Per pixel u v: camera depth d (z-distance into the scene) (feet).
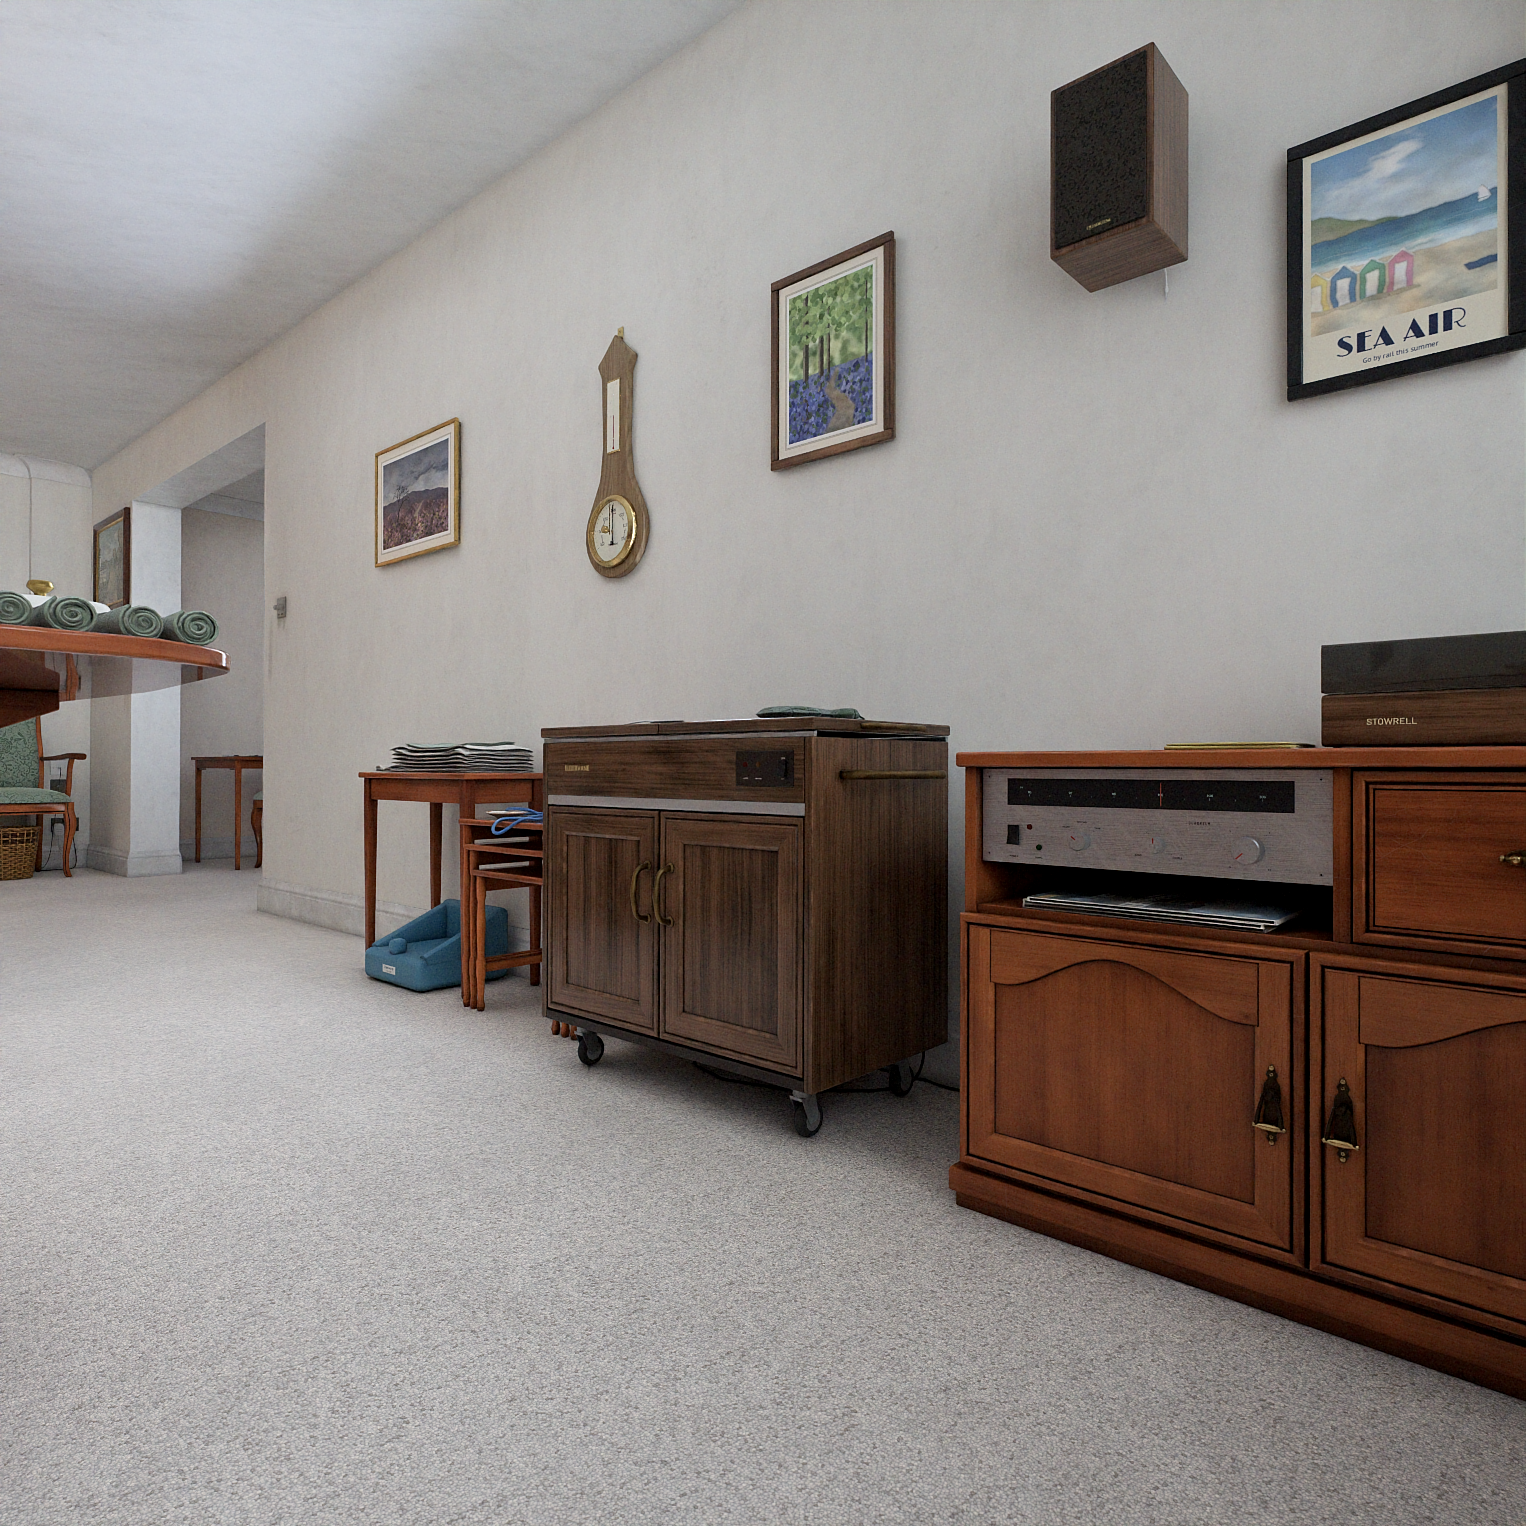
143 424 17.457
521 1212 4.571
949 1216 4.544
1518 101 4.426
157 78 8.680
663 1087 6.367
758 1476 2.871
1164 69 5.047
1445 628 4.669
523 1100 6.110
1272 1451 2.983
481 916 8.330
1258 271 5.235
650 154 8.551
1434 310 4.654
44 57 8.427
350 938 11.874
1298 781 3.754
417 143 9.573
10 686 3.481
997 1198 4.485
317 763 12.971
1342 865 3.618
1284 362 5.147
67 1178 4.932
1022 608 6.147
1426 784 3.438
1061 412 5.980
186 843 21.693
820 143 7.267
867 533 6.956
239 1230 4.384
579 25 8.045
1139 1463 2.930
